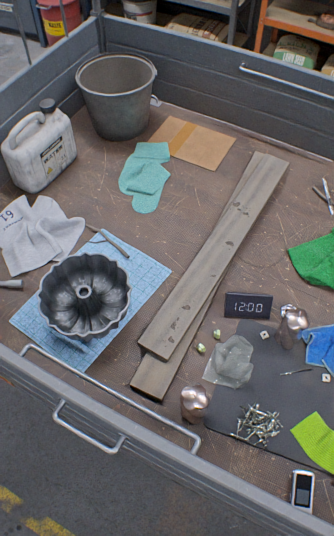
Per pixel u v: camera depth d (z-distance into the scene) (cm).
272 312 121.1
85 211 141.3
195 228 137.5
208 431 103.0
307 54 247.7
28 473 146.0
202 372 111.4
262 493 66.8
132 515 139.0
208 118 168.5
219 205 142.9
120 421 73.4
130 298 123.0
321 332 113.1
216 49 143.5
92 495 142.4
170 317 115.3
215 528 136.8
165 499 142.0
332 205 142.8
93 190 146.5
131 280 126.3
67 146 146.3
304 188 147.7
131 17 281.9
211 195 145.3
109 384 109.5
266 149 158.6
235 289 125.2
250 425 102.1
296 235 136.2
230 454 99.9
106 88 163.2
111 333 117.0
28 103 142.0
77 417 92.8
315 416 103.8
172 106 172.8
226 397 107.2
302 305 122.3
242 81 148.7
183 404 94.4
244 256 131.6
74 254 131.3
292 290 125.0
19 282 123.3
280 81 137.0
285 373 109.9
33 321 118.7
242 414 104.8
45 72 142.7
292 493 93.1
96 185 147.8
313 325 118.8
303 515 64.8
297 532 73.4
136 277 126.9
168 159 153.9
